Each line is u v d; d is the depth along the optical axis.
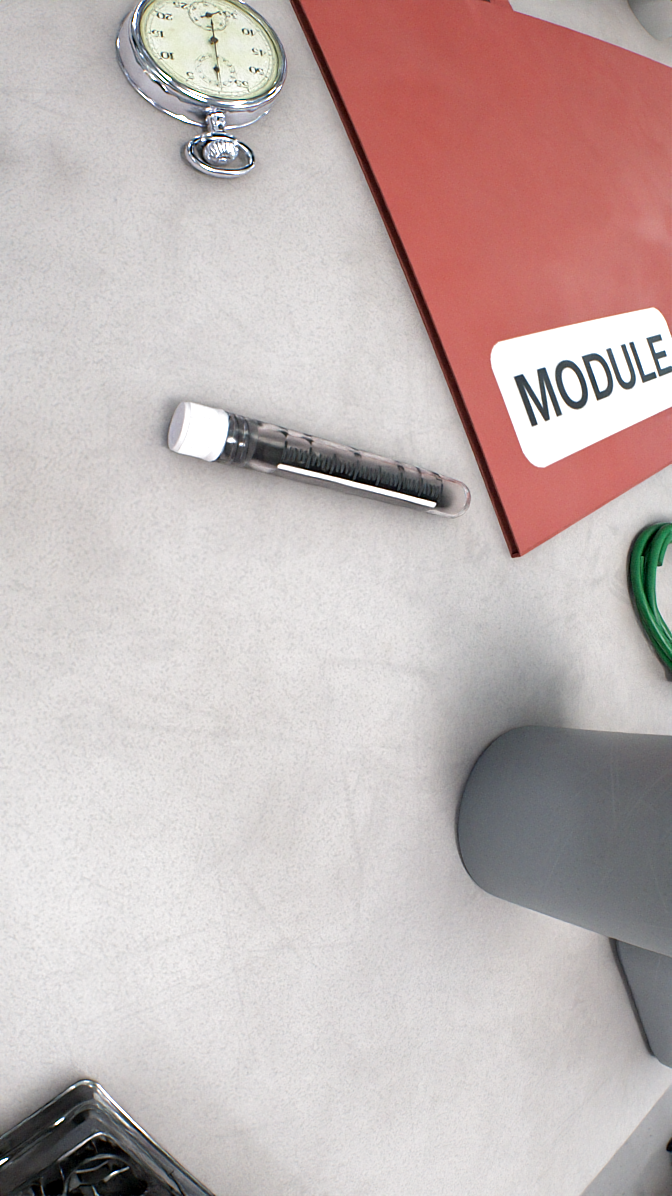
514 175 0.230
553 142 0.248
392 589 0.191
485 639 0.213
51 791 0.131
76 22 0.131
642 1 0.319
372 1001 0.179
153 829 0.145
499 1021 0.211
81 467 0.138
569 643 0.239
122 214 0.143
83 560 0.138
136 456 0.147
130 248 0.145
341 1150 0.168
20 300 0.129
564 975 0.232
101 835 0.137
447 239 0.206
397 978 0.185
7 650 0.127
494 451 0.213
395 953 0.185
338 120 0.185
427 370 0.203
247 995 0.156
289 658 0.170
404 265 0.199
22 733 0.128
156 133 0.148
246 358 0.165
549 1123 0.226
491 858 0.190
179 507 0.153
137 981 0.139
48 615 0.133
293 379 0.174
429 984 0.193
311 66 0.179
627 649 0.262
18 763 0.127
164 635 0.150
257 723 0.163
